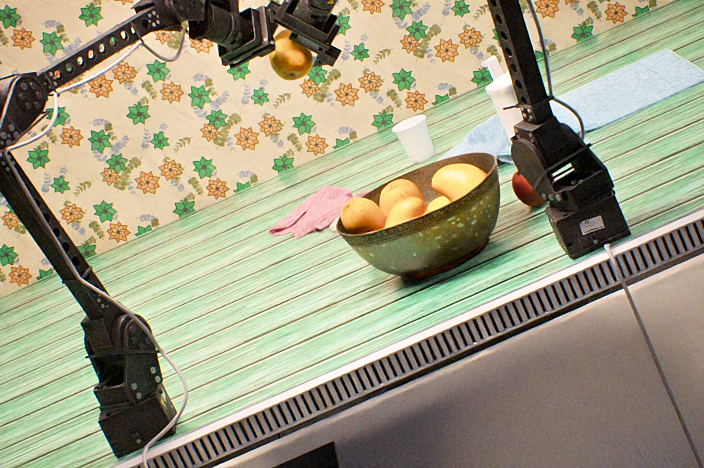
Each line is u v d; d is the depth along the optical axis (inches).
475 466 153.87
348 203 132.70
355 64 170.04
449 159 136.31
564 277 120.96
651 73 152.42
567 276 120.95
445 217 127.20
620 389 155.87
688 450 141.66
